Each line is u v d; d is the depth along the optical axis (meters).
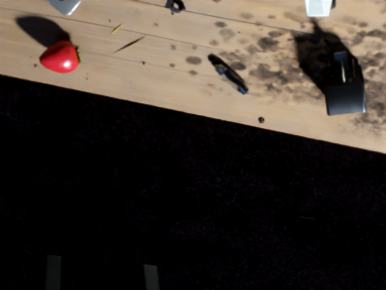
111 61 0.500
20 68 0.513
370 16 0.456
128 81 0.508
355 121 0.503
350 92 0.458
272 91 0.497
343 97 0.460
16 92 1.463
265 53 0.481
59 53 0.476
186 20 0.474
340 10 0.456
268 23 0.468
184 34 0.480
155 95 0.512
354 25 0.461
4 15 0.489
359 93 0.457
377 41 0.465
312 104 0.500
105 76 0.508
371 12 0.454
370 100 0.491
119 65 0.501
